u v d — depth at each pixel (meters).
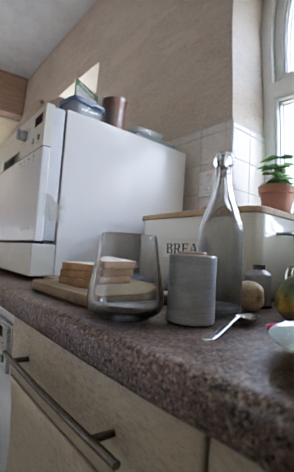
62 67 2.199
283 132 1.087
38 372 0.482
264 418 0.160
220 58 1.032
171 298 0.355
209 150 1.028
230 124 0.969
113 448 0.311
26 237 0.762
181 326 0.344
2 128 2.595
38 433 0.469
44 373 0.463
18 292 0.525
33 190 0.754
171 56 1.239
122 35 1.570
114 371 0.272
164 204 0.986
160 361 0.233
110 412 0.321
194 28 1.145
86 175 0.810
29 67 2.693
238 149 0.977
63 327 0.358
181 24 1.207
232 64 0.989
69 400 0.394
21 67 2.692
